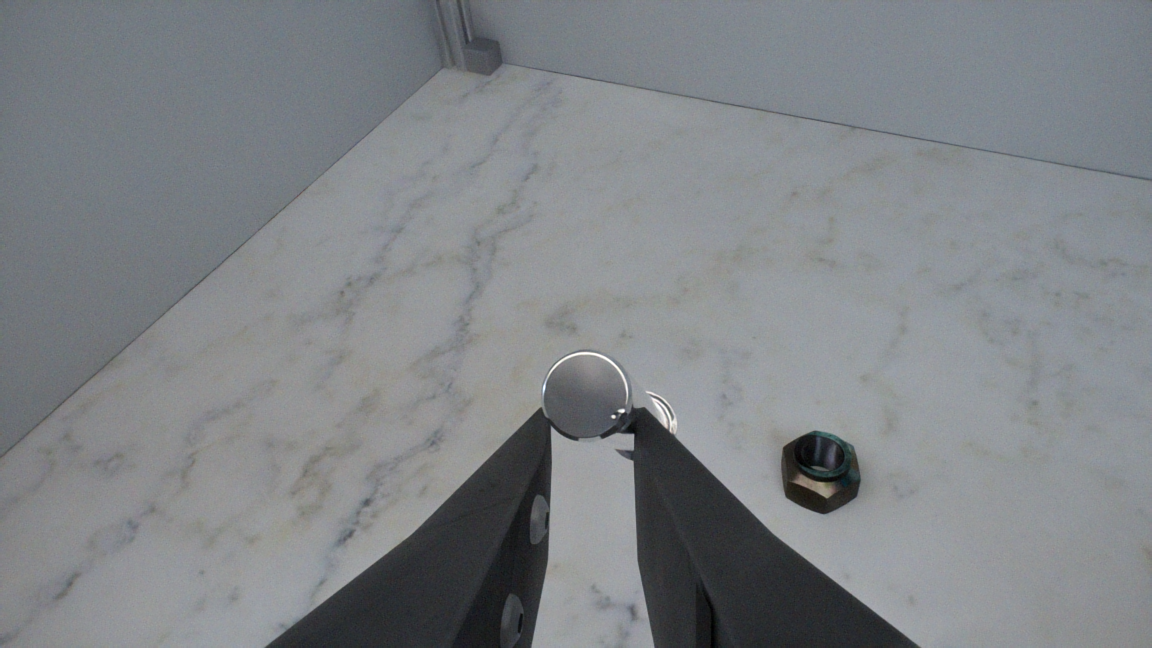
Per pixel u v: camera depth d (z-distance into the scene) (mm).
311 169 773
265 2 678
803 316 603
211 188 681
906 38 680
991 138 704
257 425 584
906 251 639
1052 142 682
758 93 778
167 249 660
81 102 568
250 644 473
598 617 464
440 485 534
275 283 686
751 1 721
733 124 778
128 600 500
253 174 715
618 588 474
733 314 612
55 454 584
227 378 618
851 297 612
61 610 500
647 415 121
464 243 697
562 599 473
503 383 588
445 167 776
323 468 552
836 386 557
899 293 610
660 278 645
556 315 629
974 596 451
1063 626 436
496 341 616
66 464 577
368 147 812
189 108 643
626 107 815
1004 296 598
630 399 107
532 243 689
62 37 546
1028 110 674
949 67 680
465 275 670
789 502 501
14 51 523
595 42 825
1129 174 671
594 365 108
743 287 630
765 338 592
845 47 709
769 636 73
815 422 539
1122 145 659
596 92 840
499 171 763
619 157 760
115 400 613
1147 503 479
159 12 600
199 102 649
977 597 451
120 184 609
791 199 695
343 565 502
